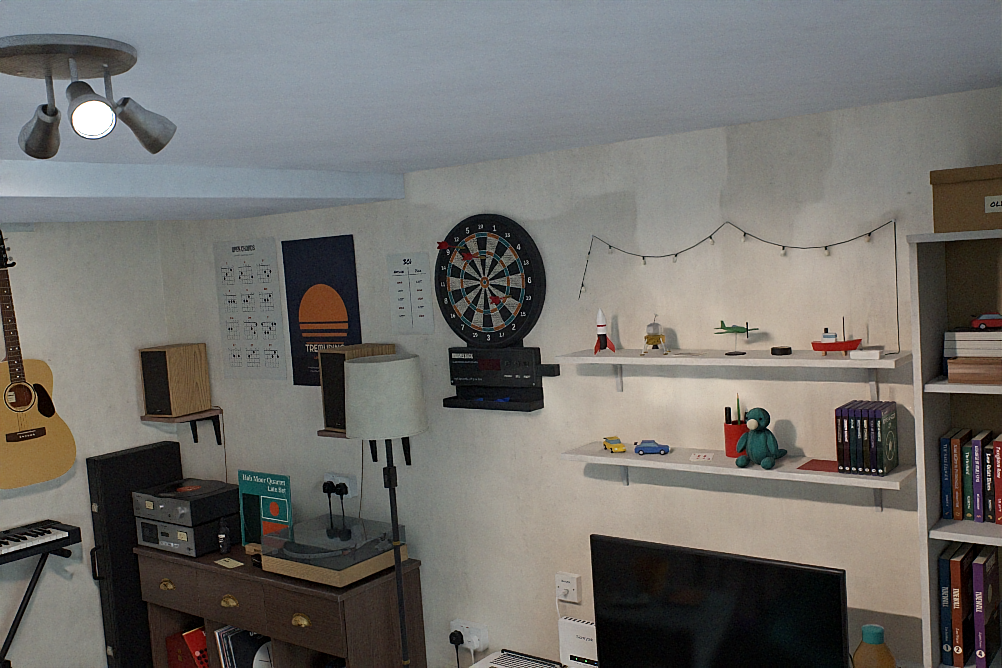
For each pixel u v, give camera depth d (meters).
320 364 3.549
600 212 3.032
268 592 3.565
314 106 1.925
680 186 2.856
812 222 2.630
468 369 3.383
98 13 1.152
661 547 2.656
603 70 1.752
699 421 2.899
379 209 3.611
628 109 2.277
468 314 3.357
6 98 1.627
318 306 3.865
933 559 2.297
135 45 1.322
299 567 3.449
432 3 1.212
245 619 3.669
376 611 3.470
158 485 4.289
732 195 2.761
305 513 4.055
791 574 2.434
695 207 2.834
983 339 2.240
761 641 2.504
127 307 4.363
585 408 3.143
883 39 1.646
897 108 2.467
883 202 2.512
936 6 1.424
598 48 1.556
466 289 3.350
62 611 4.115
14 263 3.803
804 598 2.420
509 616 3.433
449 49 1.486
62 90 1.592
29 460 3.822
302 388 3.983
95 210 3.071
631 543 2.714
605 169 3.005
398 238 3.567
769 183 2.691
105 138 2.158
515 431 3.329
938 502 2.337
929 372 2.280
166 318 4.516
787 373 2.717
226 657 3.853
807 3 1.350
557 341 3.183
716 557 2.557
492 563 3.455
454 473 3.521
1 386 3.762
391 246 3.593
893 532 2.585
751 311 2.763
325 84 1.700
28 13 1.131
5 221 3.285
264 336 4.090
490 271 3.278
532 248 3.167
